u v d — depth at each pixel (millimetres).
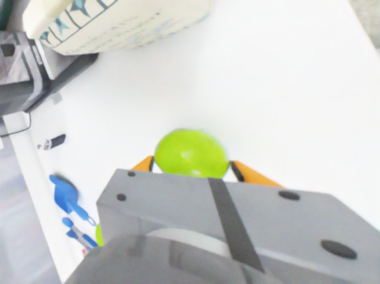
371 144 107
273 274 57
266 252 58
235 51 145
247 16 134
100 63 268
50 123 467
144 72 214
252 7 131
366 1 467
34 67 337
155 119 219
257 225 68
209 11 141
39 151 595
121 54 234
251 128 149
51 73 340
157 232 79
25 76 317
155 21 117
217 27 150
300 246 57
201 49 163
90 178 378
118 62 241
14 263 507
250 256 57
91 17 103
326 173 124
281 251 57
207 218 76
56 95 396
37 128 553
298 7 115
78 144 381
